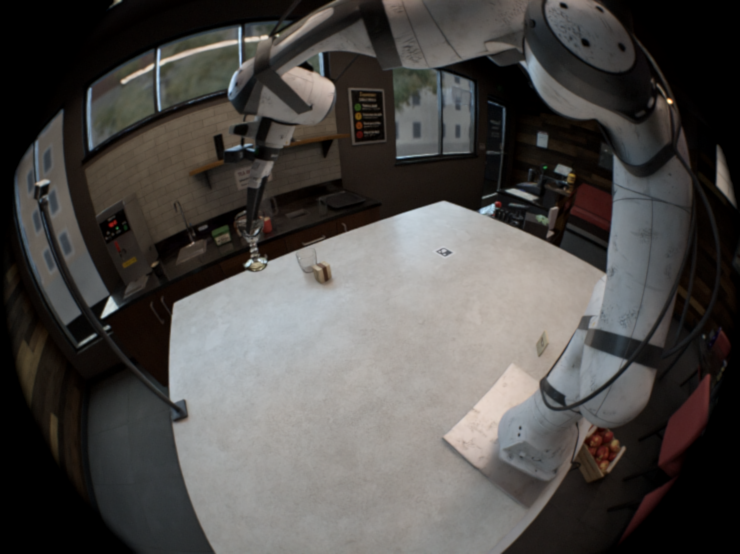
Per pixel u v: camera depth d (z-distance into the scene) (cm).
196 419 41.6
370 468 36.2
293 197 188.5
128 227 88.5
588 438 68.0
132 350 94.2
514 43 11.3
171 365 54.9
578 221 291.8
